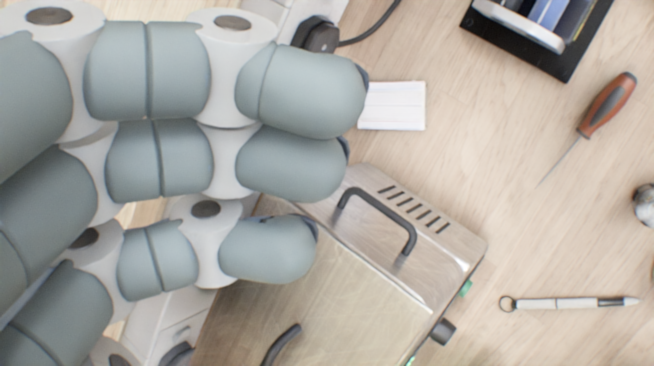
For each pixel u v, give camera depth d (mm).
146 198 141
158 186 138
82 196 120
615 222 460
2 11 100
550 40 412
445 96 537
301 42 454
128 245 146
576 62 457
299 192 145
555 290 496
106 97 106
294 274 157
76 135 110
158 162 135
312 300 397
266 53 118
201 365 473
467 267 442
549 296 499
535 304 498
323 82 116
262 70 117
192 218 157
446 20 527
